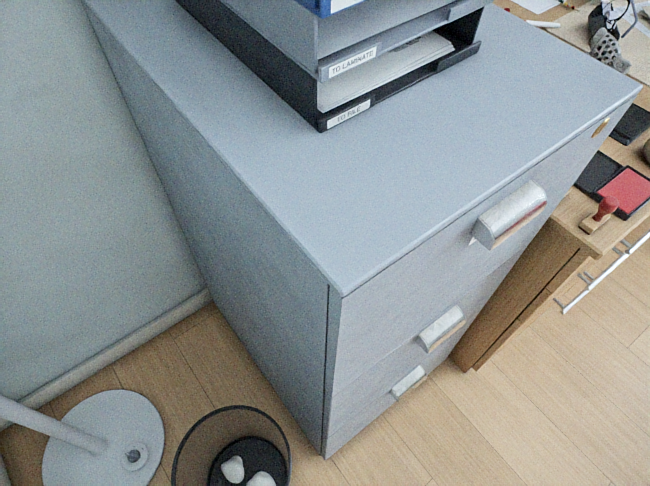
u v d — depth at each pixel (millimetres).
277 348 827
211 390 1318
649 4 1154
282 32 431
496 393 1321
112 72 767
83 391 1313
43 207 863
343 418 860
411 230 403
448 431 1259
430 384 1334
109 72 764
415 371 1029
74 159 834
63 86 732
